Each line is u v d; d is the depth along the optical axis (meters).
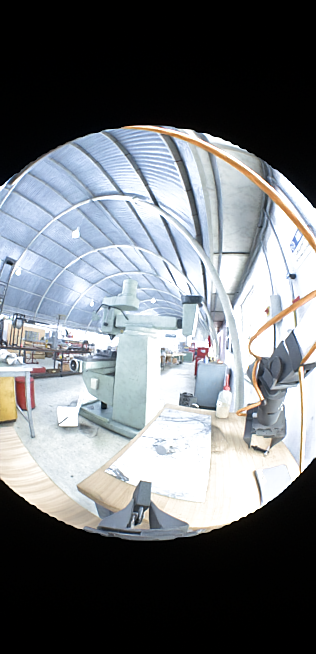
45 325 7.462
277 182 0.245
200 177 0.553
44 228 3.893
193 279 3.760
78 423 1.504
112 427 1.484
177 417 0.515
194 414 0.544
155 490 0.170
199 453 0.288
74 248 5.705
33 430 0.969
